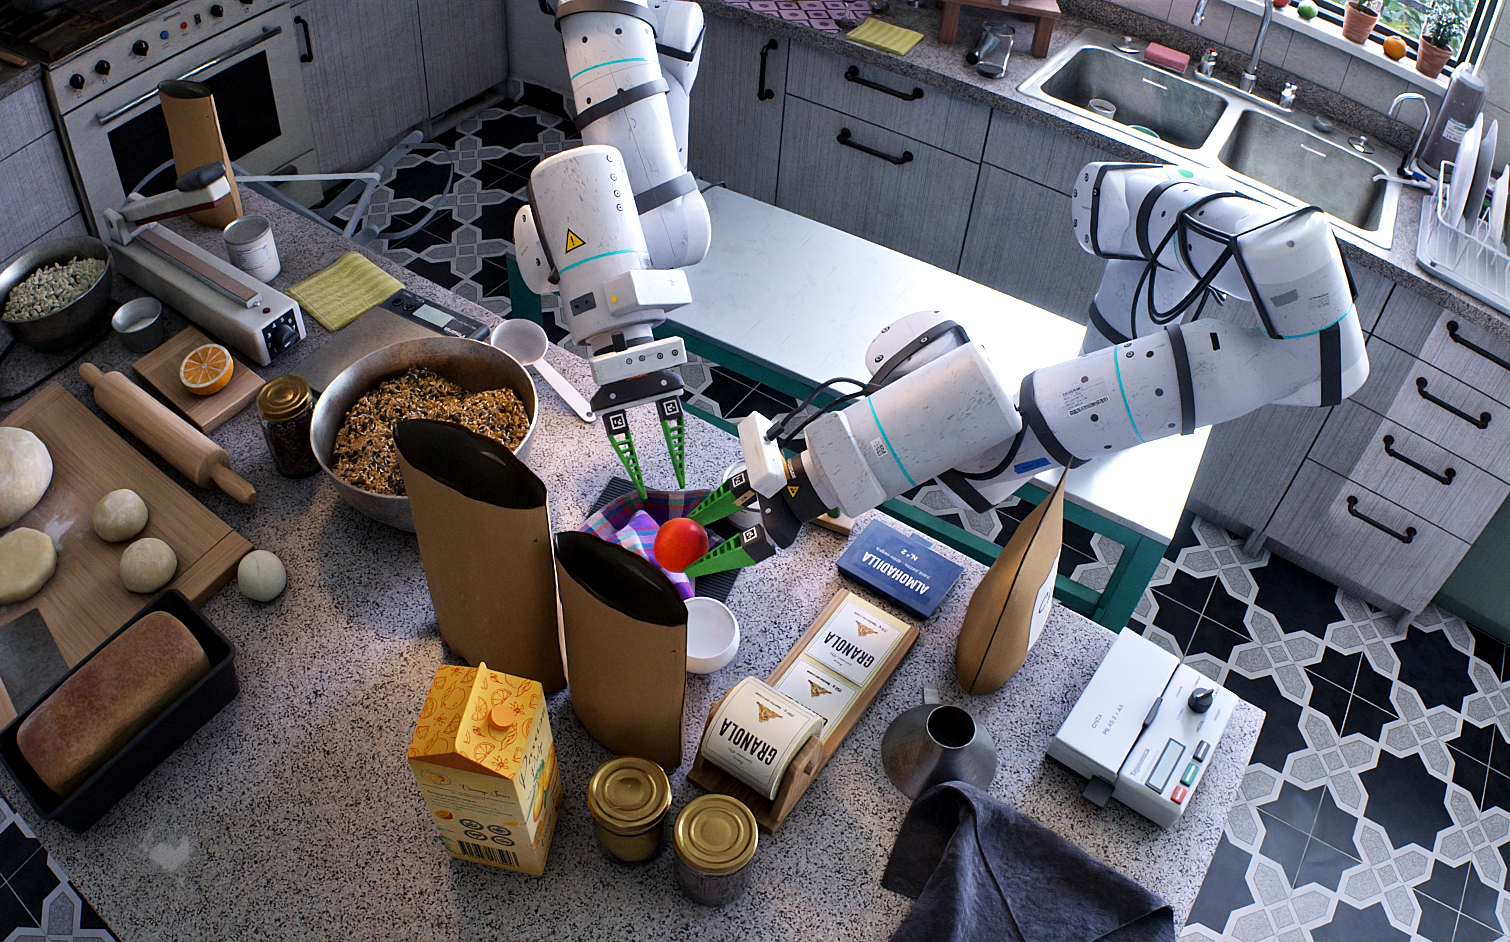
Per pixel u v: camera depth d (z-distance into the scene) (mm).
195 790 942
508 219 3207
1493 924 1741
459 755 772
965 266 2409
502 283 2981
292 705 1021
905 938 883
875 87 2201
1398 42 1975
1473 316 1702
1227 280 1022
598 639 899
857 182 2439
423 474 882
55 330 1313
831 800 995
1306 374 938
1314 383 941
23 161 2210
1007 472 1093
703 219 1191
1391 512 2094
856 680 1074
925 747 1001
